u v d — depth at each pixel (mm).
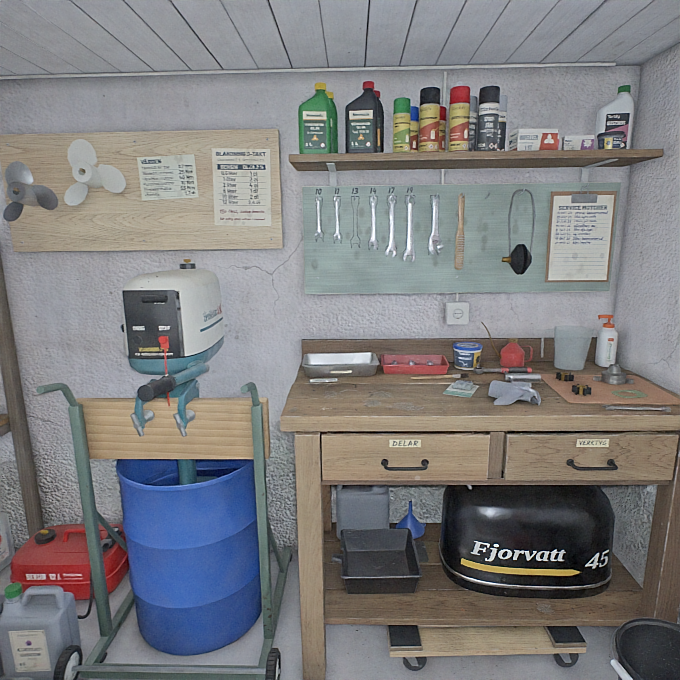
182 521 1447
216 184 1739
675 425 1286
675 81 1467
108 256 1832
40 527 2054
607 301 1819
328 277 1788
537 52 1530
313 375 1668
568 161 1576
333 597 1540
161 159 1725
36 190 1680
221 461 1897
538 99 1677
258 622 1697
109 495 2047
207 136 1706
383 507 1795
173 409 1445
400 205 1726
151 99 1708
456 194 1714
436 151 1544
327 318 1857
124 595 1833
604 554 1514
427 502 2015
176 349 1342
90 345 1905
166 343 1332
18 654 1449
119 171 1660
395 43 1442
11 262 1843
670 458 1288
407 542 1746
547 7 1222
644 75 1622
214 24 1298
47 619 1436
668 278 1509
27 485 1991
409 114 1527
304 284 1797
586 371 1701
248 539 1593
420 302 1839
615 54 1549
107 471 2024
